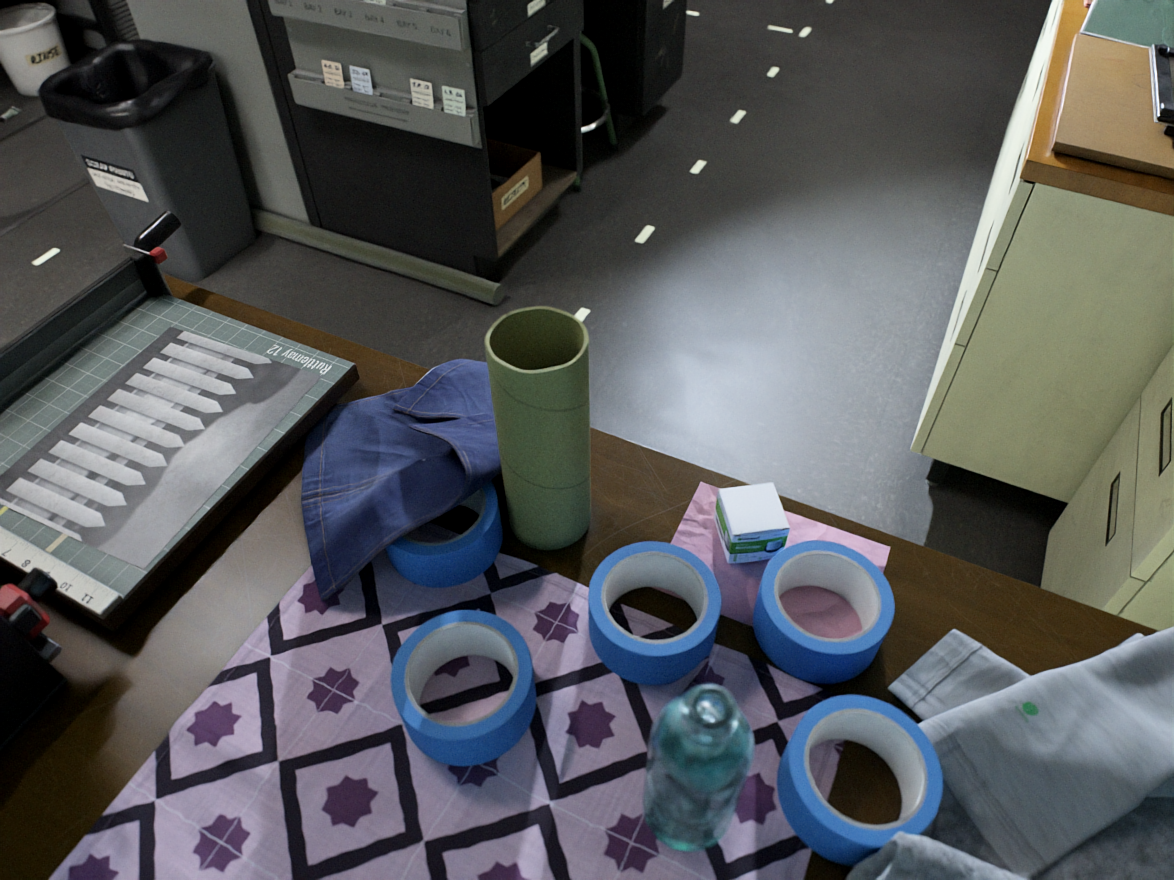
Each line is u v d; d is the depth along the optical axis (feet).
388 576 2.329
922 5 11.506
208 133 6.715
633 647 2.001
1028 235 4.111
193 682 2.116
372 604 2.268
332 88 6.210
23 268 7.440
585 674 2.125
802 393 6.254
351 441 2.666
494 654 2.129
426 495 2.277
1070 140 3.871
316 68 6.280
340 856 1.827
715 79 9.868
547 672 2.126
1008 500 5.551
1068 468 4.941
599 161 8.574
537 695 2.087
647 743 2.002
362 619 2.236
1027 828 1.826
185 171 6.646
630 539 2.413
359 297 7.079
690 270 7.297
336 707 2.066
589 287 7.143
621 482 2.557
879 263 7.357
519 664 1.973
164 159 6.418
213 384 2.721
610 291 7.103
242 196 7.314
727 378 6.370
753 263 7.362
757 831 1.860
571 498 2.246
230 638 2.202
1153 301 4.037
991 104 9.448
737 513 2.297
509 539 2.416
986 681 2.049
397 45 5.798
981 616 2.229
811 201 8.042
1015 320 4.456
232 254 7.460
